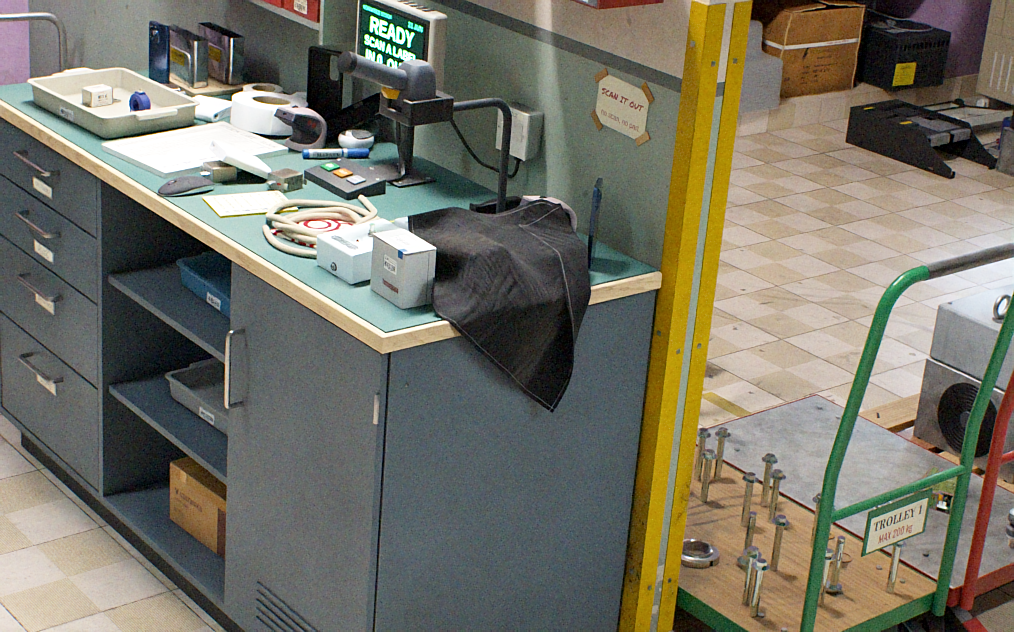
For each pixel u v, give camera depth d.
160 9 4.438
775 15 7.193
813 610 3.249
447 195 3.450
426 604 3.083
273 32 4.050
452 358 2.925
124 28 4.603
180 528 3.697
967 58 7.858
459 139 3.580
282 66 4.046
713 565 3.571
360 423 2.911
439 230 3.084
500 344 2.960
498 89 3.455
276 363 3.088
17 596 3.614
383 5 3.410
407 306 2.908
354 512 2.975
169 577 3.714
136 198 3.372
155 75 3.951
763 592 3.493
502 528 3.139
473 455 3.032
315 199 3.368
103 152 3.525
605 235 3.287
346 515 2.997
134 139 3.578
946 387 4.202
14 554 3.761
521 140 3.361
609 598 3.393
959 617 3.620
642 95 3.140
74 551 3.791
